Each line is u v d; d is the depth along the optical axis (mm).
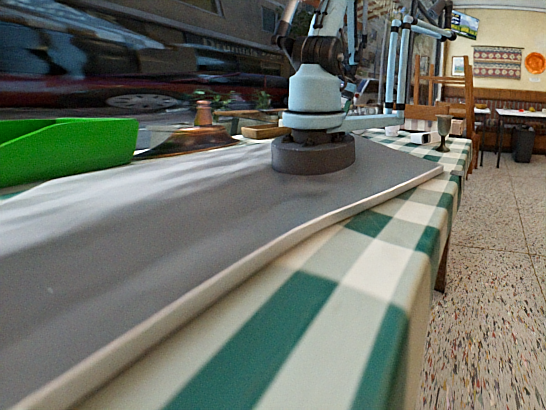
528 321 589
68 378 101
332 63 288
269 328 104
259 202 171
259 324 107
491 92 3387
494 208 1334
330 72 294
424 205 240
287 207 165
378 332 97
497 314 591
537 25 3153
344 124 313
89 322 114
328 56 275
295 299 111
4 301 135
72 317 118
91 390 105
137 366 109
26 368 107
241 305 115
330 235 155
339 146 282
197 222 156
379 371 89
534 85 3212
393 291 112
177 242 142
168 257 134
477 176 1986
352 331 98
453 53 3519
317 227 155
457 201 327
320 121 265
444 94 3578
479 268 748
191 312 114
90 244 157
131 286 124
